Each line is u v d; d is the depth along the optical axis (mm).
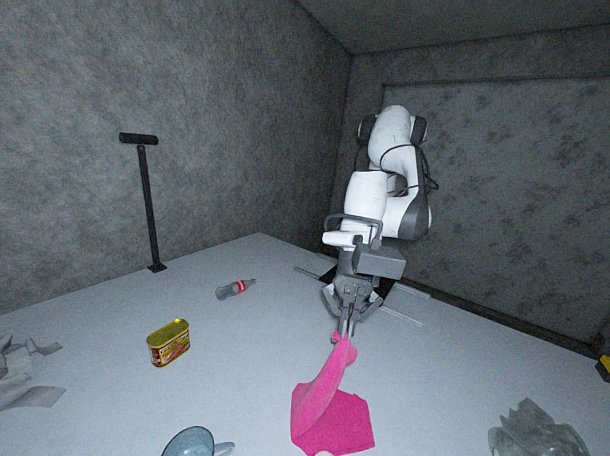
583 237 1899
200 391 565
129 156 1088
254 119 1630
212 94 1331
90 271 1089
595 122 1725
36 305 772
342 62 2343
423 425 544
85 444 450
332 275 1105
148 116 1105
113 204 1089
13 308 914
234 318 809
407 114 646
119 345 662
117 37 941
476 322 924
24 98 794
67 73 858
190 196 1397
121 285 915
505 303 2306
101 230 1079
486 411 591
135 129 1077
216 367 629
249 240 1461
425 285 2715
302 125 2096
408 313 933
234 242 1410
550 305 2116
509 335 871
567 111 1789
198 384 581
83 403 515
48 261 960
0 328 675
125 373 588
